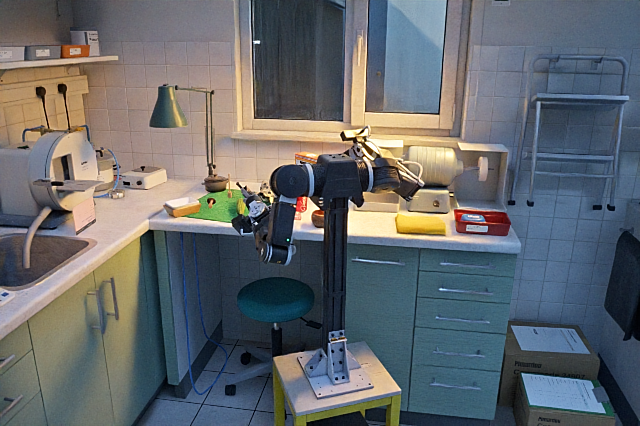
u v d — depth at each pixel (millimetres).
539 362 2285
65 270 1607
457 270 1948
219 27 2406
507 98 2295
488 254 1910
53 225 1936
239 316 2848
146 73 2519
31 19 2219
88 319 1733
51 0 2338
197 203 2121
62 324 1595
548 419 2045
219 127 2543
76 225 1886
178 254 2239
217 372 2605
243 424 2255
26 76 2203
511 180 2400
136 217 2085
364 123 2480
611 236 2404
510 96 2291
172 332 2233
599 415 2013
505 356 2299
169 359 2278
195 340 2491
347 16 2368
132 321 2033
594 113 2258
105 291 1829
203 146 2585
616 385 2350
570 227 2422
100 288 1796
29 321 1445
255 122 2584
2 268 1861
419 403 2147
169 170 2652
